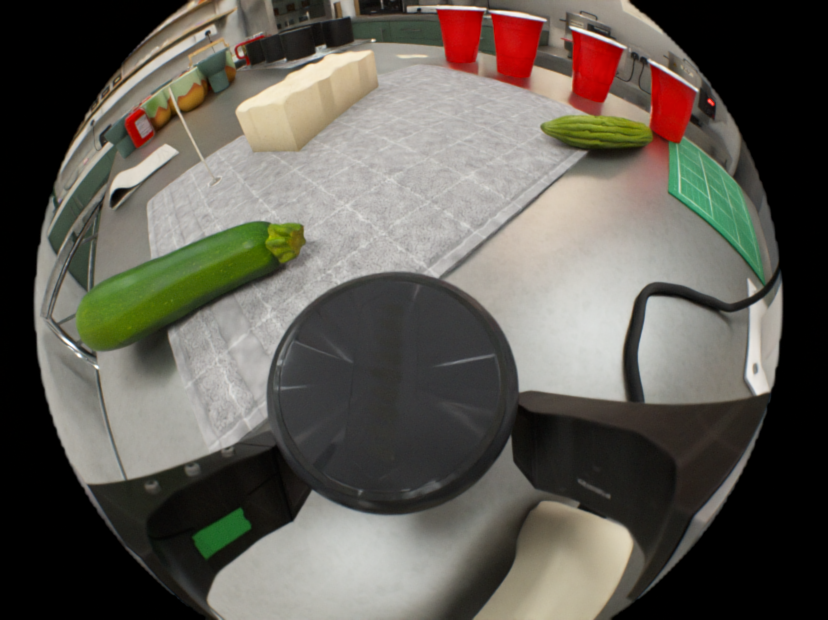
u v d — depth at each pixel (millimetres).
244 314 164
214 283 152
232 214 220
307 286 171
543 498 105
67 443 399
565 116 216
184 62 1322
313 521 107
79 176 909
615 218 190
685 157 251
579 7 917
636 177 220
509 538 98
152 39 780
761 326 117
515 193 202
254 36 644
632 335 135
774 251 437
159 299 137
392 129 269
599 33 829
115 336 129
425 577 92
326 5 1471
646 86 919
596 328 146
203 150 328
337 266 177
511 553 94
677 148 263
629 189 210
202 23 1026
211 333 159
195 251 145
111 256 231
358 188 218
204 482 50
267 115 232
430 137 254
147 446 124
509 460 117
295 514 72
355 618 79
